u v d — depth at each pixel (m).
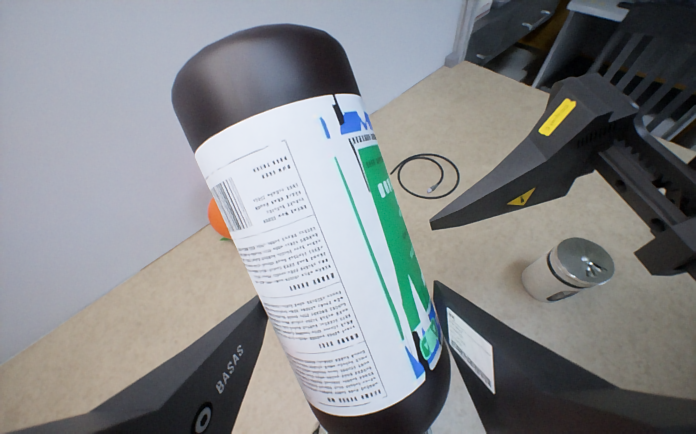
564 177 0.130
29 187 0.339
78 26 0.283
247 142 0.075
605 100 0.107
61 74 0.297
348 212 0.081
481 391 0.080
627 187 0.108
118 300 0.499
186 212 0.514
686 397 0.332
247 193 0.079
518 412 0.064
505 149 0.576
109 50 0.309
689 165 0.101
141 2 0.302
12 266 0.381
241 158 0.076
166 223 0.500
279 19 0.407
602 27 1.424
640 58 0.931
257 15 0.385
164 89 0.367
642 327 0.376
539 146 0.117
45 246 0.392
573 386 0.057
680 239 0.087
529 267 0.414
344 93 0.085
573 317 0.393
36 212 0.360
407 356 0.091
